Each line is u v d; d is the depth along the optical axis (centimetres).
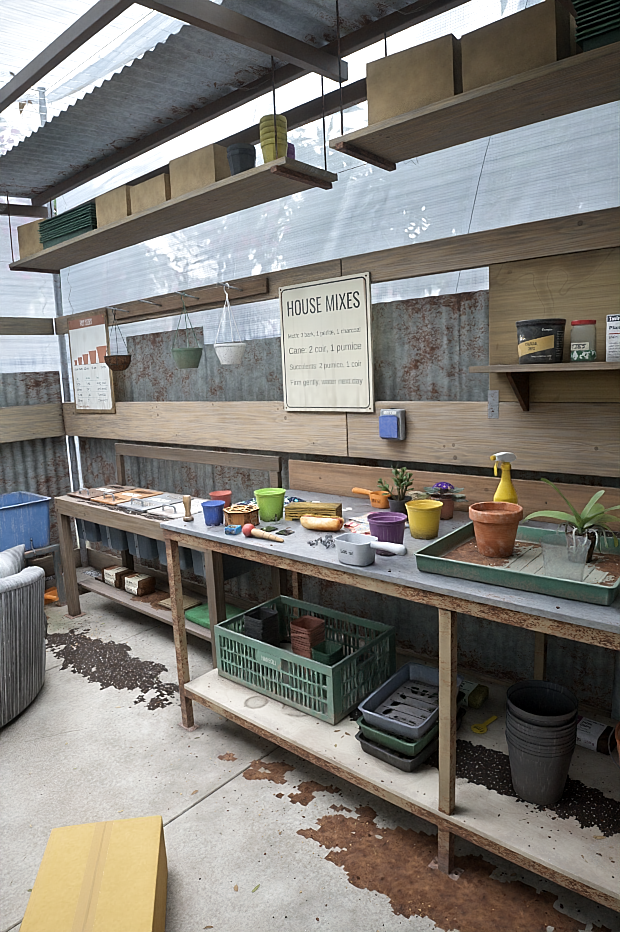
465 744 186.6
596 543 152.8
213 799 194.7
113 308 338.1
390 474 240.4
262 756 217.0
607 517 160.3
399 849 169.6
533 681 169.1
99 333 372.9
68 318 396.7
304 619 242.3
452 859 160.5
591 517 155.0
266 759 215.0
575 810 154.7
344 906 151.4
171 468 363.5
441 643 150.4
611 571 149.5
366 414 247.3
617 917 142.1
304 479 272.0
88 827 157.8
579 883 133.9
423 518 185.9
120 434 375.3
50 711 251.3
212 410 312.1
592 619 123.6
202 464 342.8
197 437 323.8
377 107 180.9
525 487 203.9
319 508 215.6
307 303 257.4
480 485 215.0
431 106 167.8
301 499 246.8
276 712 210.7
